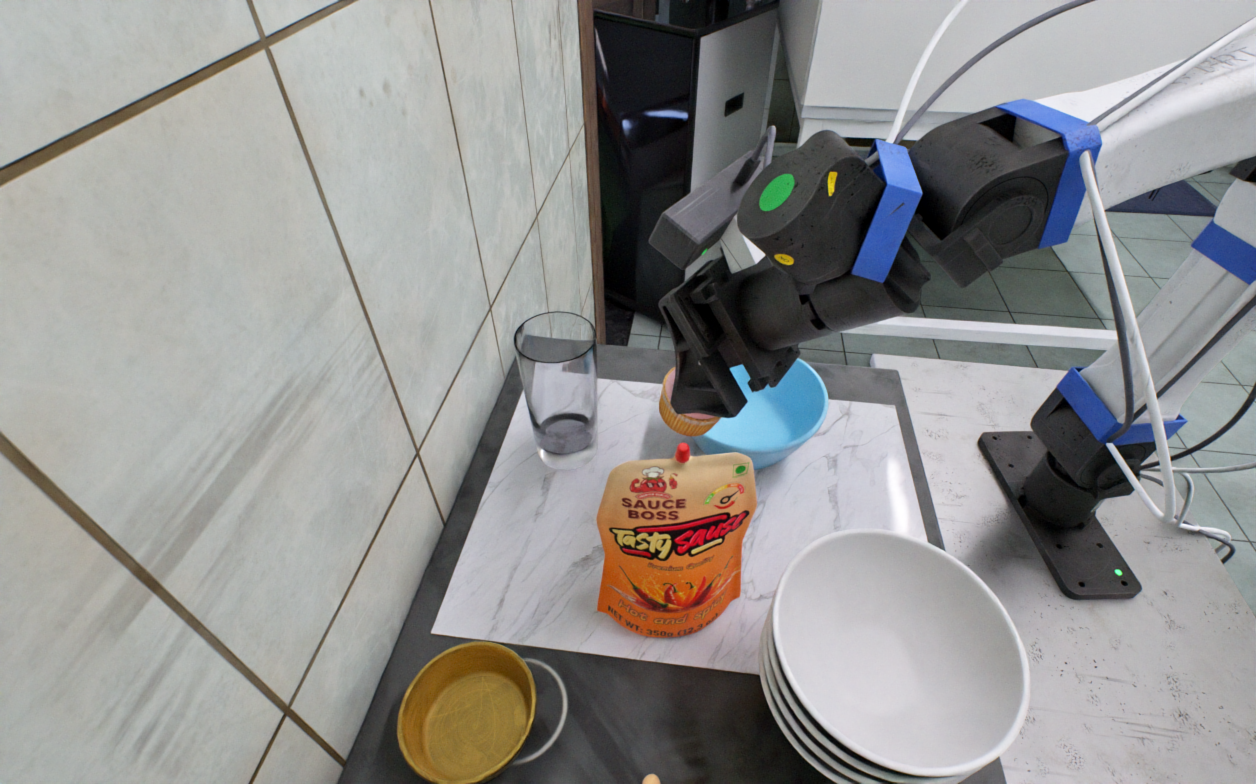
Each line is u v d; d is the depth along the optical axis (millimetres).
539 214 802
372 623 456
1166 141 329
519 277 740
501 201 652
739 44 1599
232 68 278
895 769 327
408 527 501
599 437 652
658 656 486
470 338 599
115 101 226
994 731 349
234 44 278
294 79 319
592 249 1180
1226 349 463
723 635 499
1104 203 345
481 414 650
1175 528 624
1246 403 455
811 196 317
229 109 279
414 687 437
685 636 498
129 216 236
